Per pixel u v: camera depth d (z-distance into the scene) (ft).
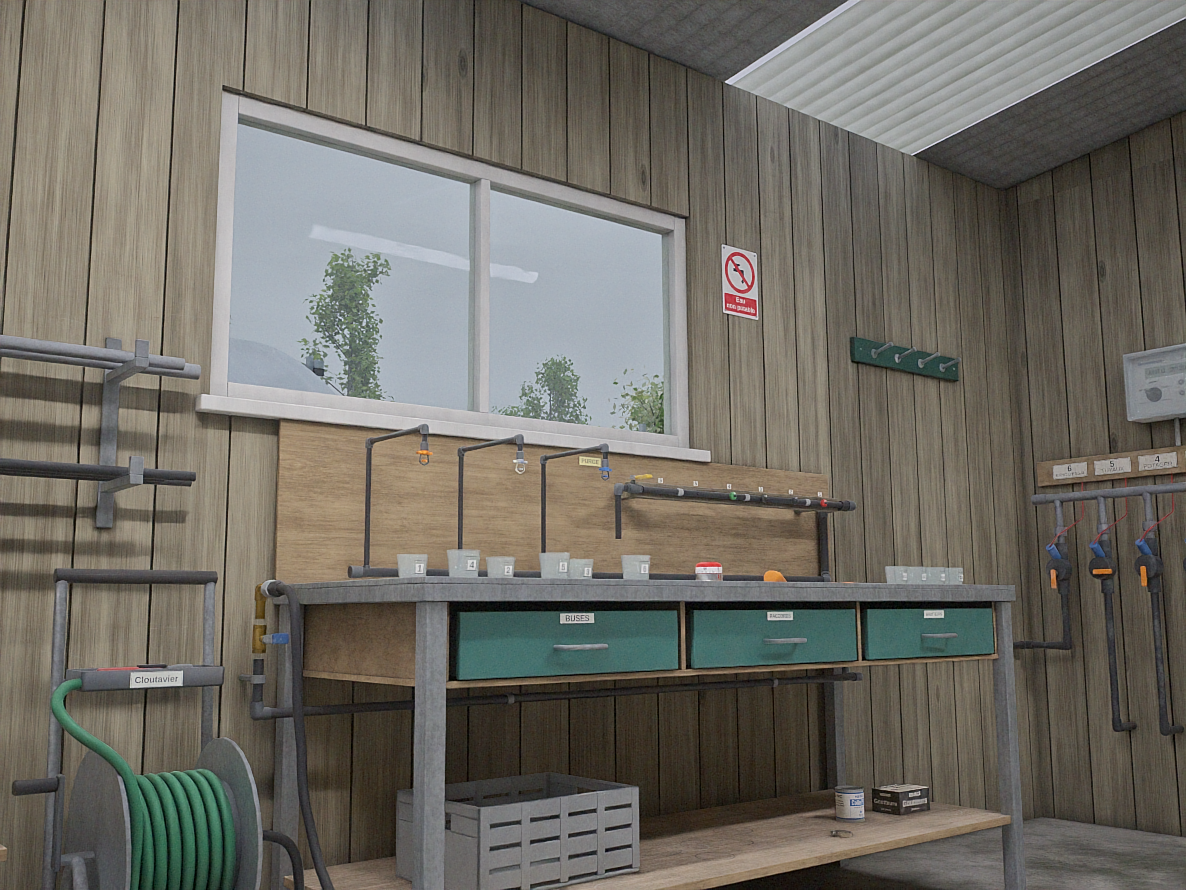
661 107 11.008
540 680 6.919
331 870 7.835
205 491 7.832
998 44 11.474
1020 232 14.526
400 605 6.951
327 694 8.214
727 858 8.127
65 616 6.726
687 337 10.971
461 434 9.037
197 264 7.979
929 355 13.173
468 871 7.020
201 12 8.208
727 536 10.800
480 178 9.675
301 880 6.797
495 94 9.776
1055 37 11.360
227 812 6.263
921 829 9.142
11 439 7.111
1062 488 13.799
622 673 7.319
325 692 8.207
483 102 9.687
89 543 7.327
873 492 12.353
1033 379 14.218
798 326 11.895
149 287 7.753
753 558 10.985
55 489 7.237
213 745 6.737
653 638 7.475
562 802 7.389
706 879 7.519
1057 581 13.319
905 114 12.697
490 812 7.029
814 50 11.250
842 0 10.537
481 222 9.615
